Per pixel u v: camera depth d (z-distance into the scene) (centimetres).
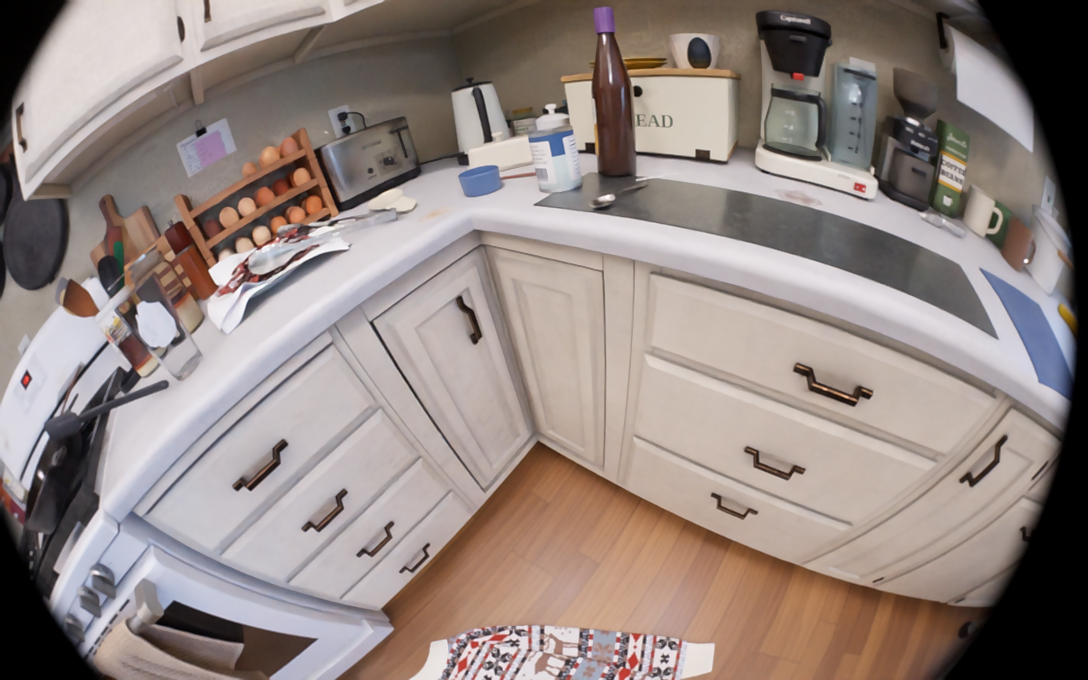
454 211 53.4
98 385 34.1
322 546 48.2
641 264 41.1
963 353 12.3
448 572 82.7
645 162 59.4
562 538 87.1
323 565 47.4
